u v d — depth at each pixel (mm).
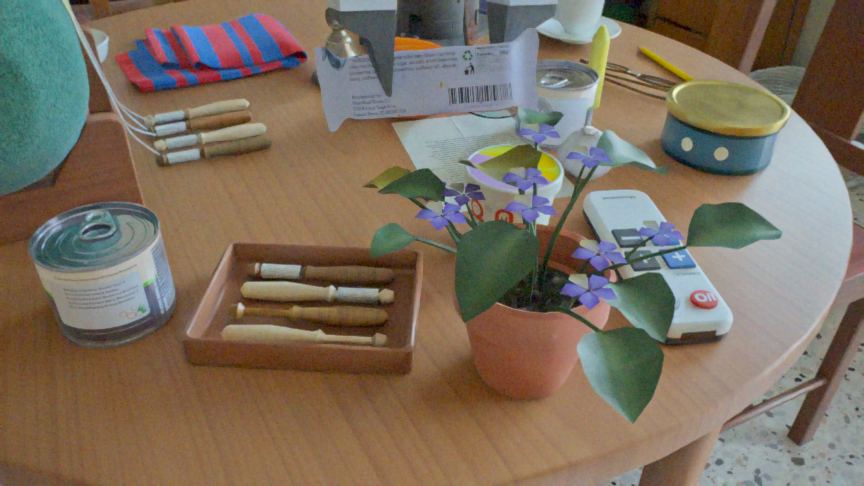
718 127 614
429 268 515
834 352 1200
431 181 401
